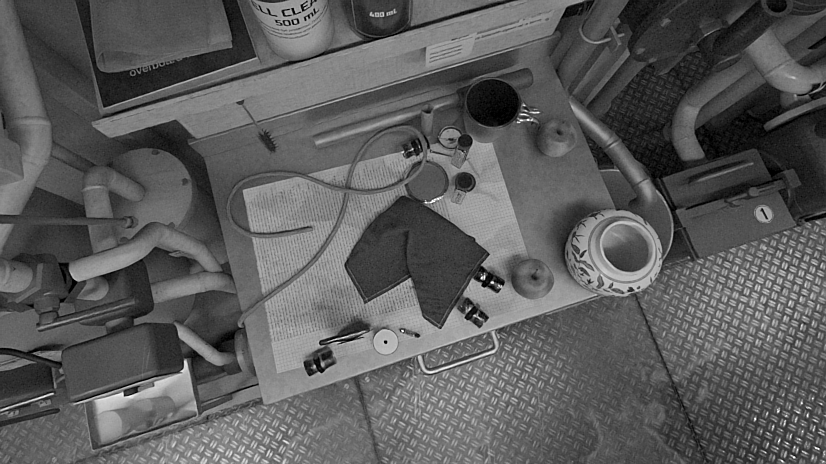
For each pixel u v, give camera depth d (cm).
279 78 44.7
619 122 174.4
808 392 153.3
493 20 46.7
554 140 73.7
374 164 78.5
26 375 119.7
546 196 77.1
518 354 156.4
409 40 45.4
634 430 151.1
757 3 59.9
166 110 44.0
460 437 150.9
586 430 151.1
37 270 51.9
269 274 74.5
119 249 55.4
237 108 68.6
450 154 78.8
